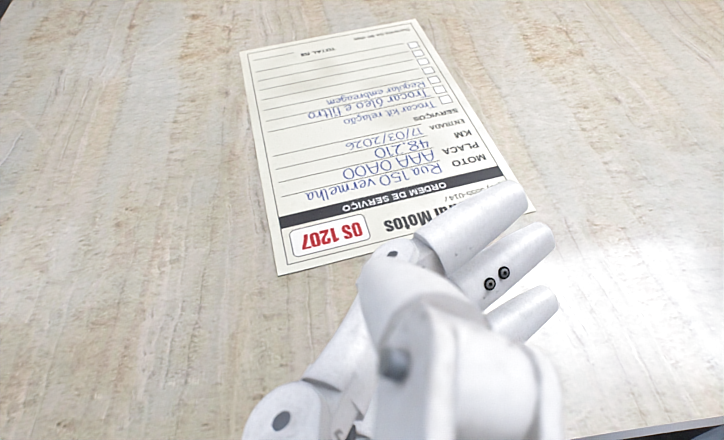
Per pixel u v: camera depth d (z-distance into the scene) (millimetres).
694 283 226
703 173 268
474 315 54
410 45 354
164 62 356
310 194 268
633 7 376
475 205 112
